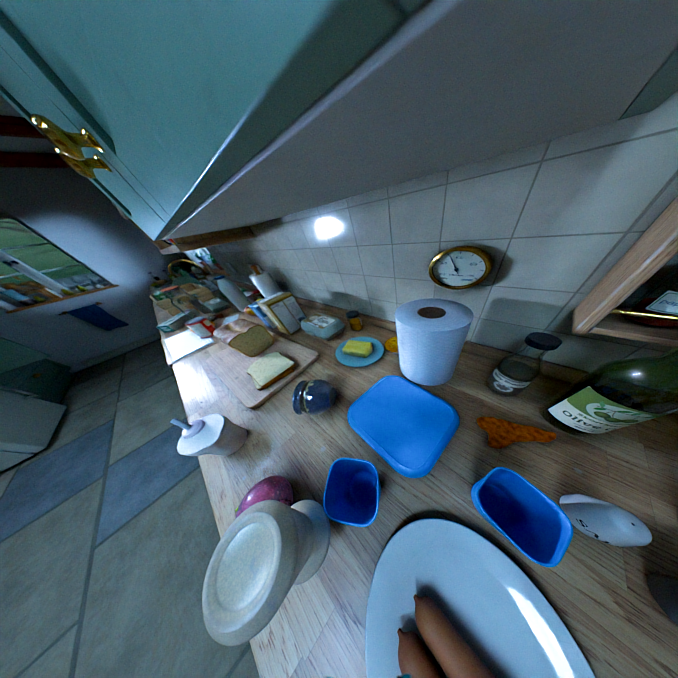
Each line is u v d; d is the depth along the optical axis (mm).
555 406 277
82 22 84
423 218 307
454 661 146
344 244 462
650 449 253
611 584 176
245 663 540
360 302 607
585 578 181
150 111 89
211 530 802
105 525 882
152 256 2352
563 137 179
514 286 297
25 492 1084
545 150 190
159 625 619
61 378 1943
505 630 164
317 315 664
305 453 324
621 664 148
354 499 258
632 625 159
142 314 2484
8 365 1395
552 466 255
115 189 340
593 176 184
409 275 408
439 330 261
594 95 92
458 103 73
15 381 1589
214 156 84
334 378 465
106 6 62
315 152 95
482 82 62
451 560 200
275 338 657
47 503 1011
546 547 163
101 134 162
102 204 1954
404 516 238
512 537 190
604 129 164
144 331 2562
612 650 152
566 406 258
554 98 86
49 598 713
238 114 60
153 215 262
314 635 180
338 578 206
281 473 303
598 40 53
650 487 224
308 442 339
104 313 2206
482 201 248
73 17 85
